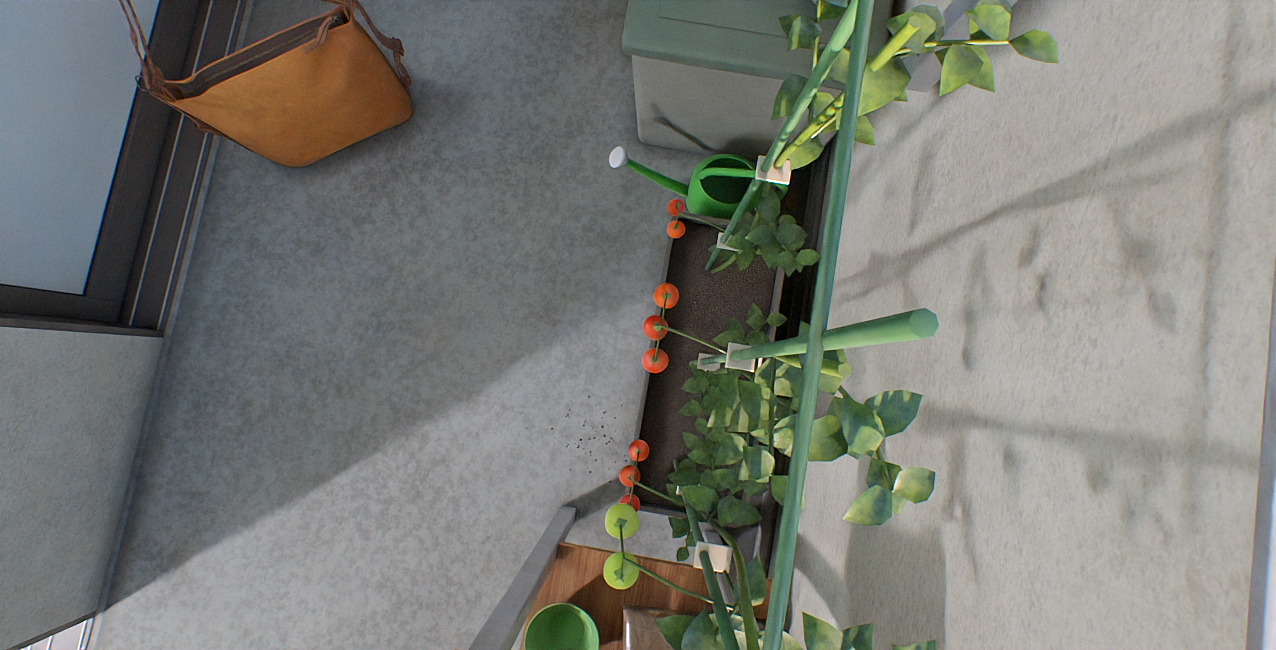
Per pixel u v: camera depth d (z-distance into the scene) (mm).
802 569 1049
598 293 1422
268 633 1352
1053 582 448
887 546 733
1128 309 421
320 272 1429
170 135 1459
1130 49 462
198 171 1451
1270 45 349
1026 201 566
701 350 1219
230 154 1456
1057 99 544
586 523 1373
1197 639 332
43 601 1226
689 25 1000
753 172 1204
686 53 999
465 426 1394
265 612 1357
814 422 350
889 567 719
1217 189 367
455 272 1428
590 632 1065
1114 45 481
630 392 1400
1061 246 504
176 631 1353
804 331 376
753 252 1107
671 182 1353
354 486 1382
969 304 637
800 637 998
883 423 352
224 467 1387
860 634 357
